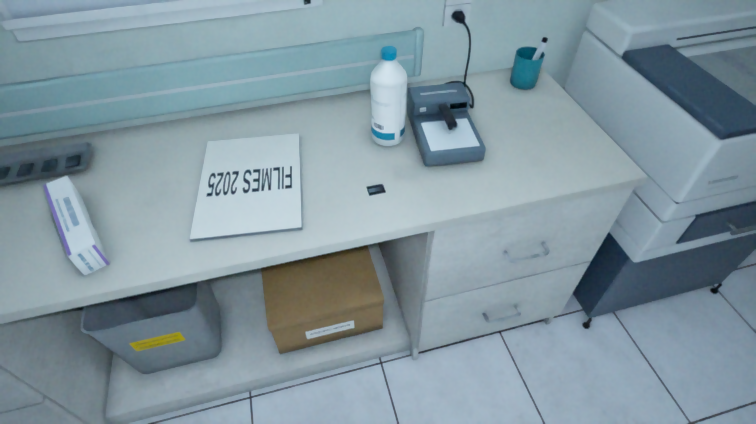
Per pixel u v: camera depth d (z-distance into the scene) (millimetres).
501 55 1382
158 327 1271
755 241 1514
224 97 1204
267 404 1480
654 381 1525
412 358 1580
